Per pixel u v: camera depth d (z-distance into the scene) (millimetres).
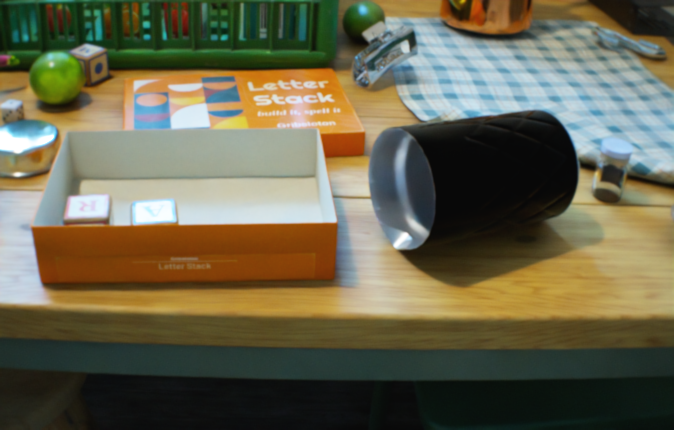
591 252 639
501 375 669
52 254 555
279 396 1516
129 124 732
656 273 618
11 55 872
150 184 685
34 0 845
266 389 1530
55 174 617
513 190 597
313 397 1519
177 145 681
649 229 672
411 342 574
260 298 569
